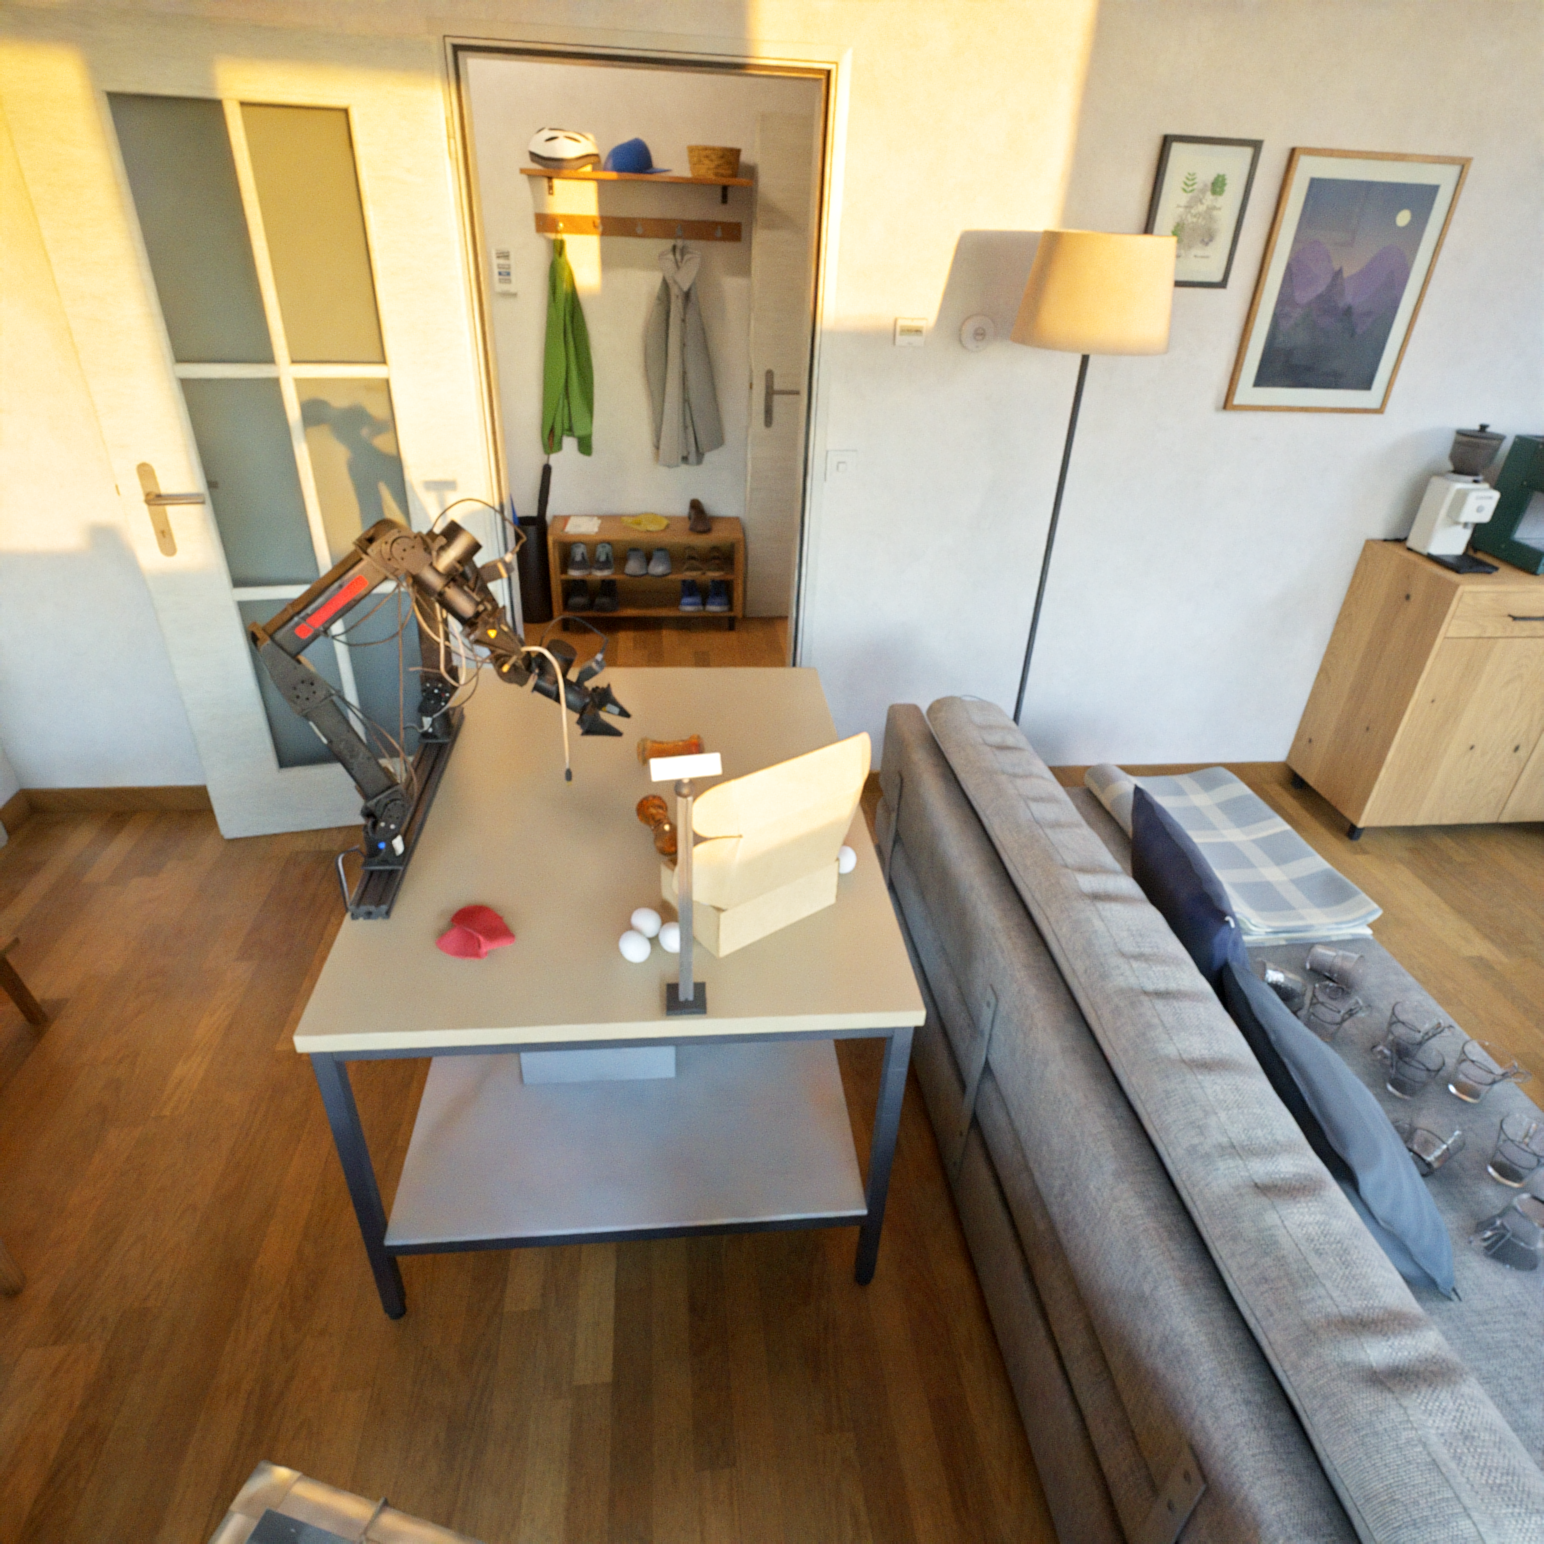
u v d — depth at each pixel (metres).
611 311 4.034
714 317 4.091
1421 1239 1.355
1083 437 2.806
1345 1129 1.305
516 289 3.934
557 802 1.896
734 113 3.731
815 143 2.434
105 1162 1.978
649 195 3.838
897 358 2.635
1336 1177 1.270
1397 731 2.963
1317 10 2.337
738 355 4.179
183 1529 1.452
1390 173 2.526
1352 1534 0.926
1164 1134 1.217
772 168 3.730
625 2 2.177
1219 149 2.451
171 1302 1.740
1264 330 2.695
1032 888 1.622
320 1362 1.664
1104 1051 1.405
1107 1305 1.270
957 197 2.453
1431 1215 1.395
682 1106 1.882
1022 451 2.806
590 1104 1.876
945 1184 2.021
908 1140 2.112
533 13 2.168
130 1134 2.037
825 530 2.859
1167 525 2.977
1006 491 2.862
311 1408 1.601
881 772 2.492
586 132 3.708
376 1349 1.686
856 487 2.804
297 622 1.385
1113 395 2.754
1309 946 2.068
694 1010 1.416
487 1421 1.596
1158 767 3.431
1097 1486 1.317
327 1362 1.664
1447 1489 0.850
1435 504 2.878
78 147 2.059
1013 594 3.036
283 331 2.334
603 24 2.192
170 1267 1.796
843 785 1.484
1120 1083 1.414
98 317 2.215
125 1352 1.664
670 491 4.444
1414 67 2.422
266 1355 1.670
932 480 2.819
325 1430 1.574
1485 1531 0.830
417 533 1.503
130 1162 1.980
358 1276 1.797
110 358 2.260
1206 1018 1.362
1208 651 3.226
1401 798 3.102
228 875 2.797
